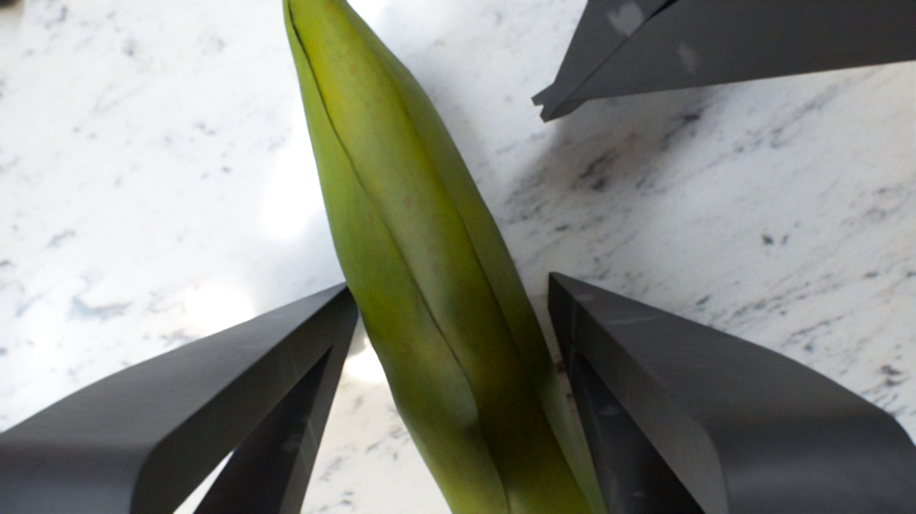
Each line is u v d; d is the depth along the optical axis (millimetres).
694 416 63
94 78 128
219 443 76
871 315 149
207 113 131
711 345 82
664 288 145
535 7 128
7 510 60
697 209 140
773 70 62
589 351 102
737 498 57
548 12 128
